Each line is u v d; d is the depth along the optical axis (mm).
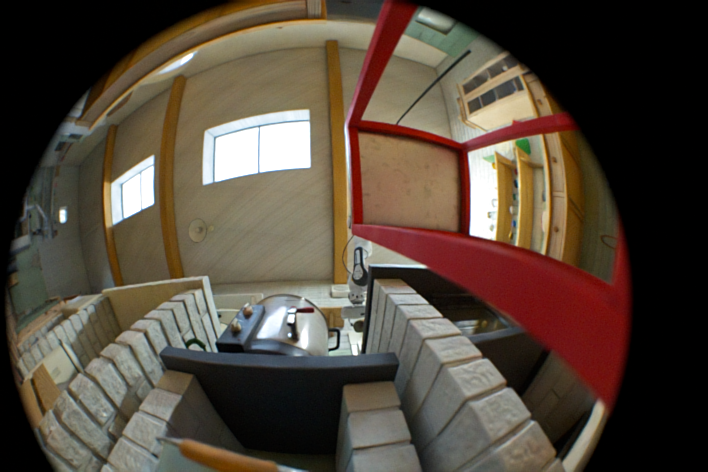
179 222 2093
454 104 1091
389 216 527
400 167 455
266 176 1920
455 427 175
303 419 425
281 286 2298
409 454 199
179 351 367
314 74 1207
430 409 249
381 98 1373
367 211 524
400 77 1126
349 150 423
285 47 851
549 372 278
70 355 283
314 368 344
